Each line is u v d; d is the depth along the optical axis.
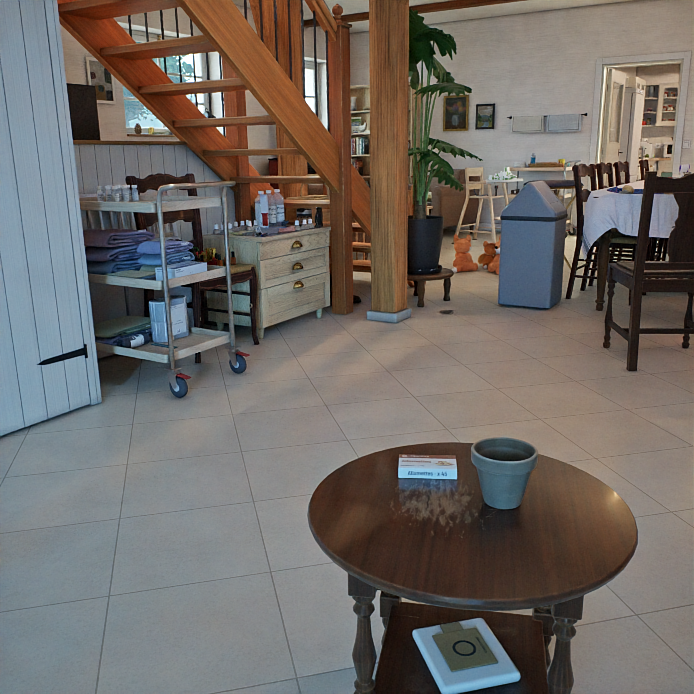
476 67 9.325
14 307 2.720
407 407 3.019
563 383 3.302
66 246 2.885
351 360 3.721
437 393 3.190
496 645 1.323
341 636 1.590
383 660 1.318
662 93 12.208
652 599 1.705
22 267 2.728
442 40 4.478
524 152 9.257
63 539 2.012
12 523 2.105
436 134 9.821
